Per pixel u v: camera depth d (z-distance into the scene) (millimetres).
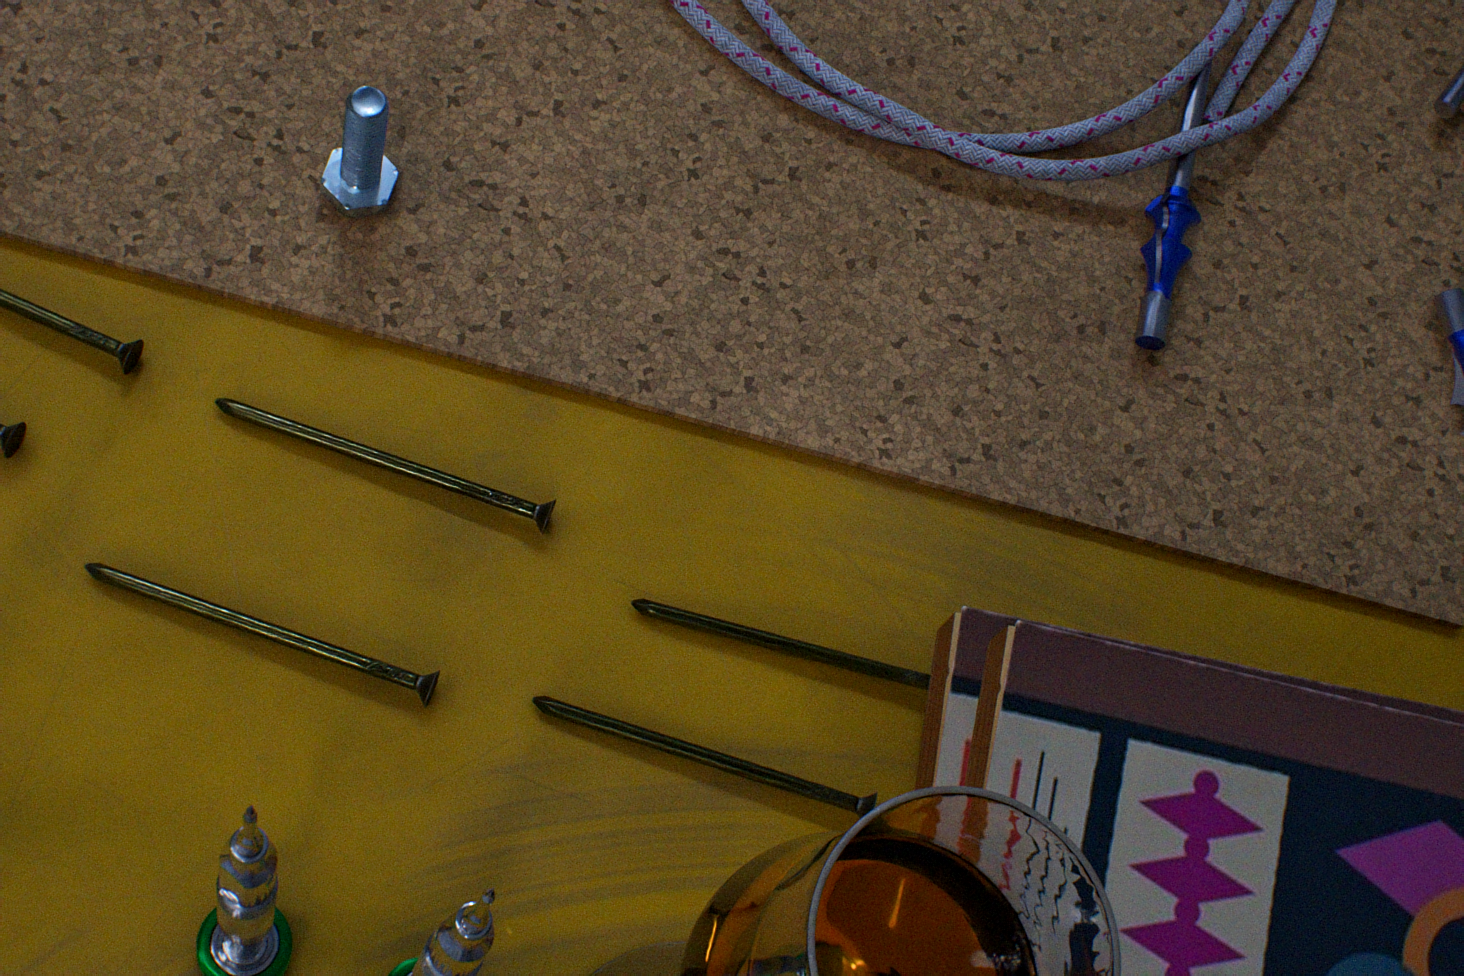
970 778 483
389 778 484
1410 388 576
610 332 532
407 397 518
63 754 471
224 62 537
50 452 495
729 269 545
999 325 556
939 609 527
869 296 551
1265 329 573
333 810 479
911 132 562
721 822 496
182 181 523
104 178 519
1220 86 593
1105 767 475
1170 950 470
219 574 493
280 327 518
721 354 536
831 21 579
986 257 563
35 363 502
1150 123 589
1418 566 556
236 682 484
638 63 562
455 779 487
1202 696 482
